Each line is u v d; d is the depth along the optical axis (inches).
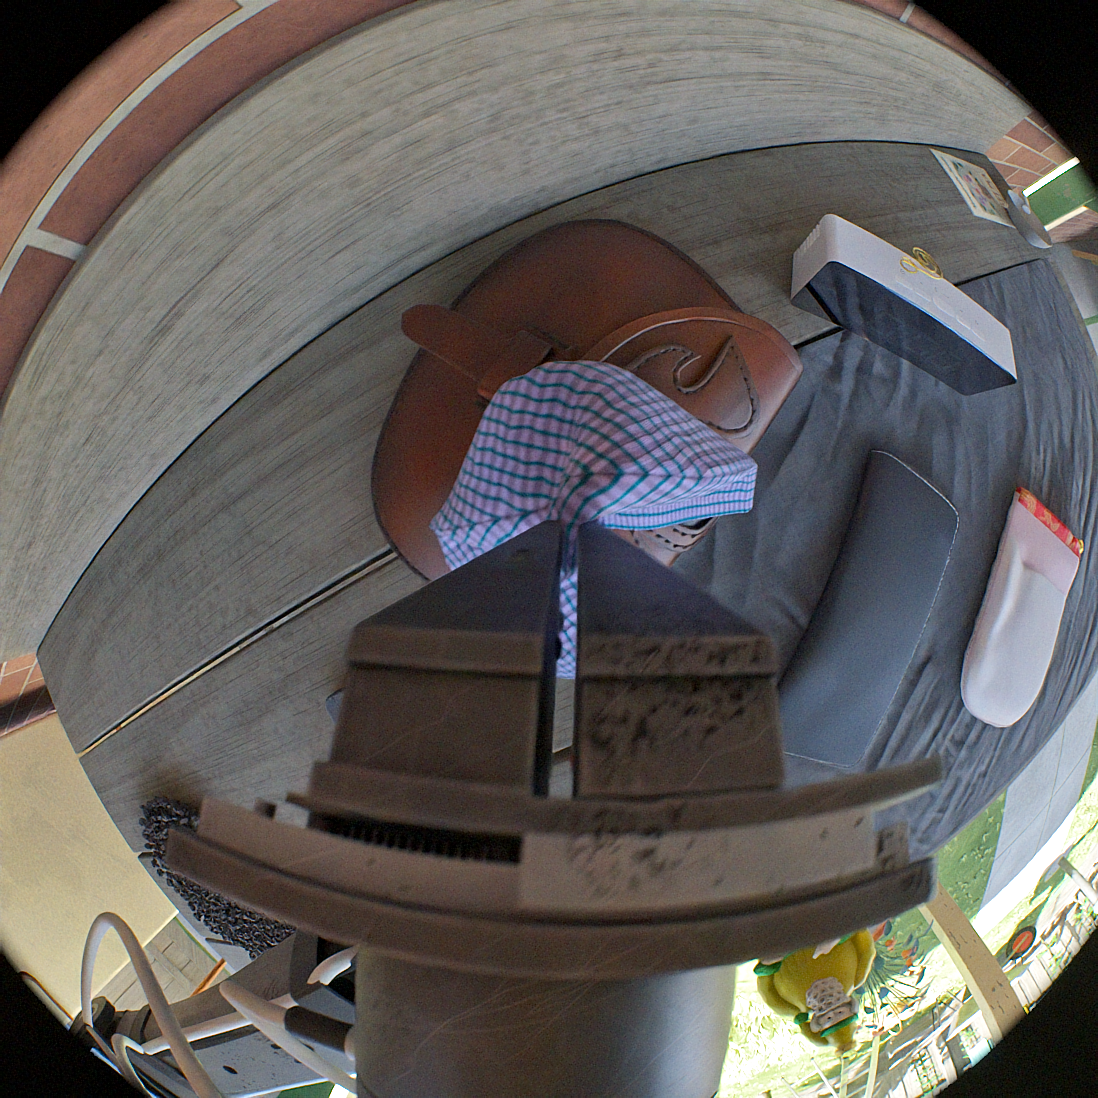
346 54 2.71
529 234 8.55
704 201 8.07
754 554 8.77
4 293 2.28
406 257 8.27
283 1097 30.79
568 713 9.48
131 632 10.67
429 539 8.39
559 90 4.88
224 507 9.83
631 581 3.18
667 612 2.59
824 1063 49.70
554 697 4.34
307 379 9.32
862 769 8.92
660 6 2.85
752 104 5.82
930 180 6.86
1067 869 30.45
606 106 5.57
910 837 8.96
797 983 5.75
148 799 11.56
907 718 8.71
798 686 8.55
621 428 4.96
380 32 2.54
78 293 3.40
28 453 4.93
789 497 8.58
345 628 9.77
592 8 2.91
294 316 8.11
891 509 7.96
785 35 3.19
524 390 5.73
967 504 8.05
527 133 5.86
